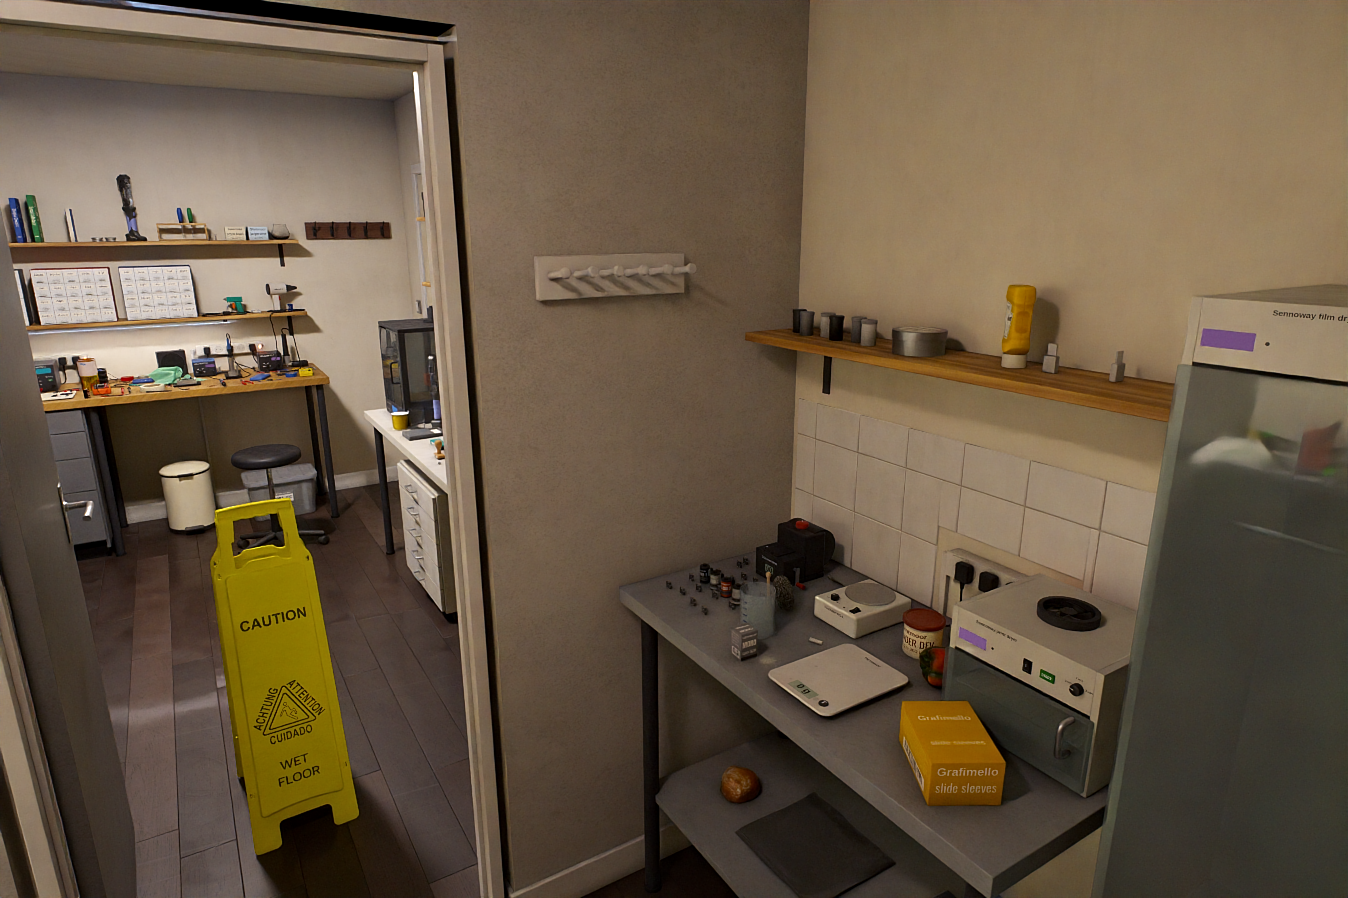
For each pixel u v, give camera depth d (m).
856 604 1.736
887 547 1.914
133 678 3.137
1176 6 1.232
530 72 1.579
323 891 2.132
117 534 4.270
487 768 1.883
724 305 1.947
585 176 1.687
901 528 1.870
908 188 1.717
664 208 1.802
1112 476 1.424
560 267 1.682
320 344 5.117
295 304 4.990
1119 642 1.258
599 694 2.009
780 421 2.124
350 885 2.151
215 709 2.935
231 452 4.985
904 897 1.736
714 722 2.243
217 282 4.744
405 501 3.847
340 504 5.084
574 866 2.082
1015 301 1.409
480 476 1.757
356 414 5.330
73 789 1.534
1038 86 1.438
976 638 1.355
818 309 2.008
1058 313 1.467
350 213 5.041
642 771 2.141
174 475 4.508
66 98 4.202
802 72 1.916
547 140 1.627
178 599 3.799
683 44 1.738
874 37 1.736
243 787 2.527
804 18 1.886
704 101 1.795
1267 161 1.161
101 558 4.270
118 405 4.621
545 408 1.757
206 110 4.531
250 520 4.813
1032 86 1.448
